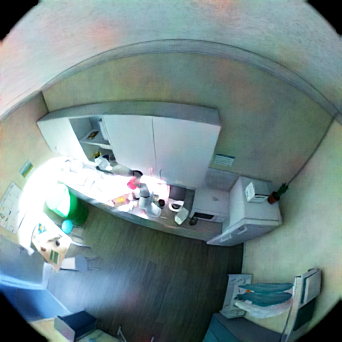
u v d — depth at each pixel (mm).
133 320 838
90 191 1705
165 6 124
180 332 695
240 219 1044
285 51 188
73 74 799
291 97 563
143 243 1991
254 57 471
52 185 1689
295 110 616
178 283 1478
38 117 1094
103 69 782
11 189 689
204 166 963
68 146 1287
